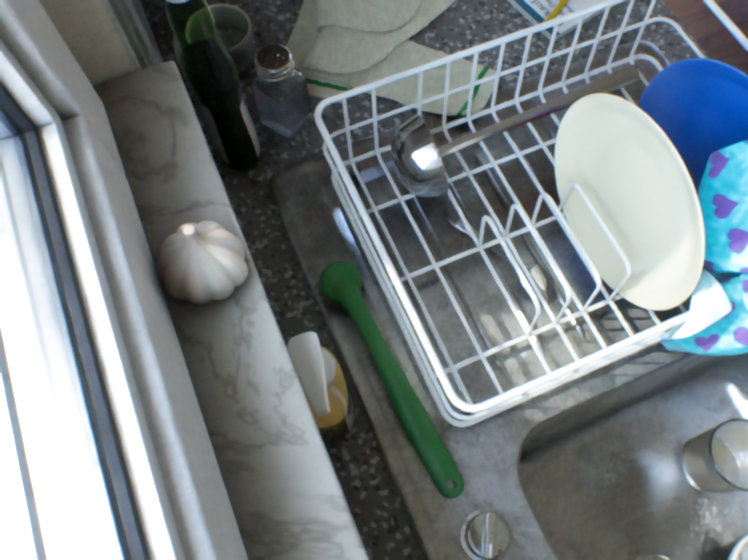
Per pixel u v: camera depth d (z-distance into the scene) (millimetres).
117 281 322
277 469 365
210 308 406
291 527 353
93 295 304
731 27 614
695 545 709
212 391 384
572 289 642
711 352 525
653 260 544
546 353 615
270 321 402
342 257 652
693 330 492
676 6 2006
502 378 606
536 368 609
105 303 303
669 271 524
